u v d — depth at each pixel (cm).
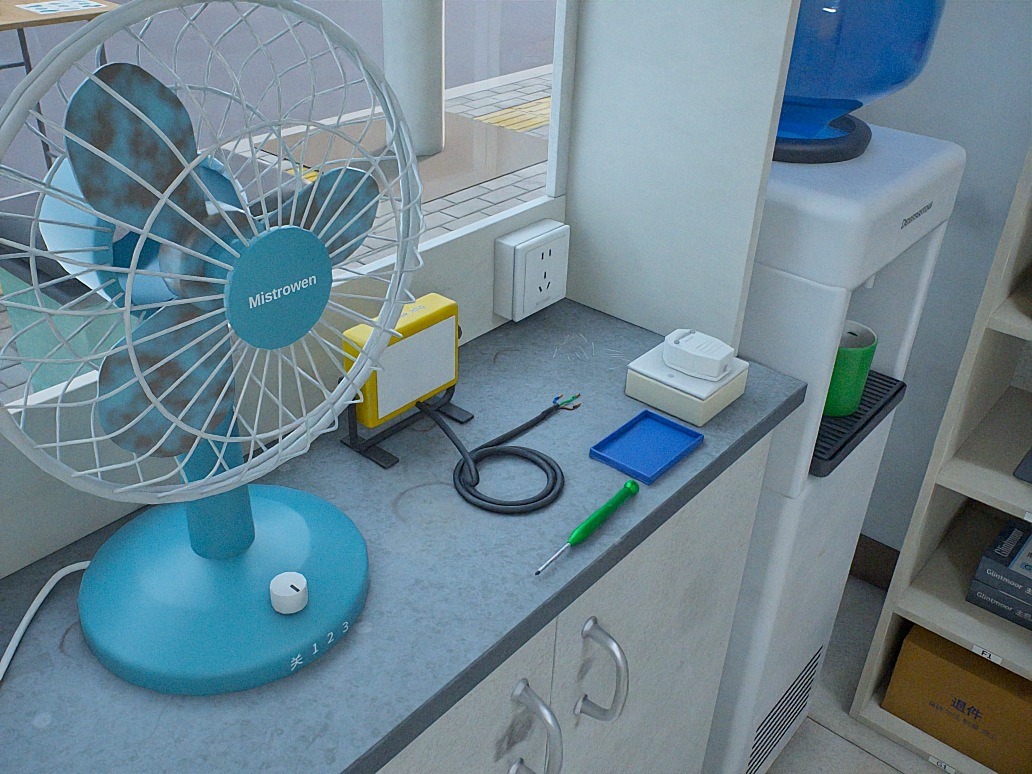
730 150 91.7
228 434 51.6
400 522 76.6
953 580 152.8
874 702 162.6
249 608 63.3
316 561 67.5
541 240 100.0
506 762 79.4
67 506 71.4
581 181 104.7
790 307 99.1
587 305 110.8
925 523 142.0
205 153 44.3
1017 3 137.3
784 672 133.2
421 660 64.4
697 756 125.7
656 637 96.7
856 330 116.1
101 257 52.3
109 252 52.2
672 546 90.9
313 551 68.1
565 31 96.3
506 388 94.8
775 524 110.9
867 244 93.4
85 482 50.3
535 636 75.0
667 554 90.7
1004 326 121.4
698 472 84.0
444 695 62.7
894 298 120.9
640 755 106.7
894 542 183.6
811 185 95.6
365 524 76.3
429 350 83.9
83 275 54.6
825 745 156.6
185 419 55.6
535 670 77.3
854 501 128.6
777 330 101.2
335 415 57.6
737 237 94.7
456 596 69.7
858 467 123.4
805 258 96.0
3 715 59.4
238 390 80.2
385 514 77.4
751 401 94.4
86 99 44.7
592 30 96.6
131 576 65.3
